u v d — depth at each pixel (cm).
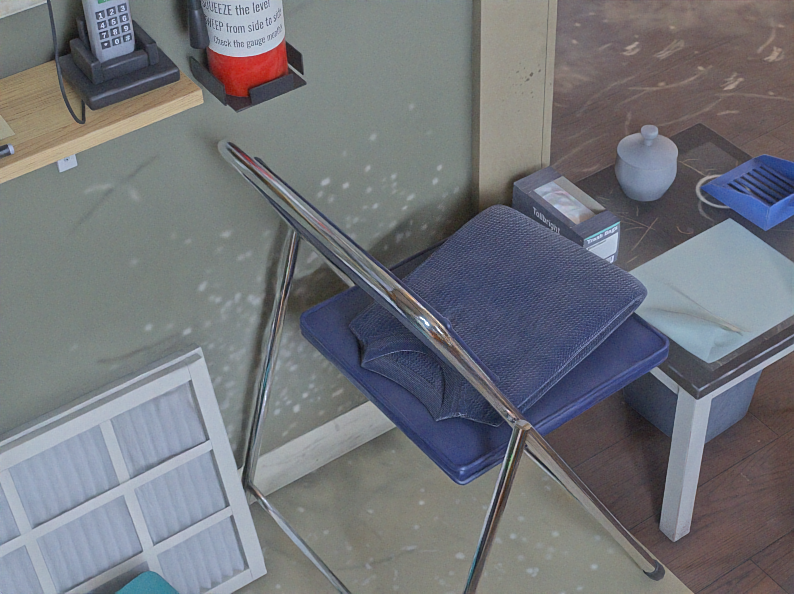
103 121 158.6
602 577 221.7
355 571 223.9
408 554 226.0
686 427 209.4
